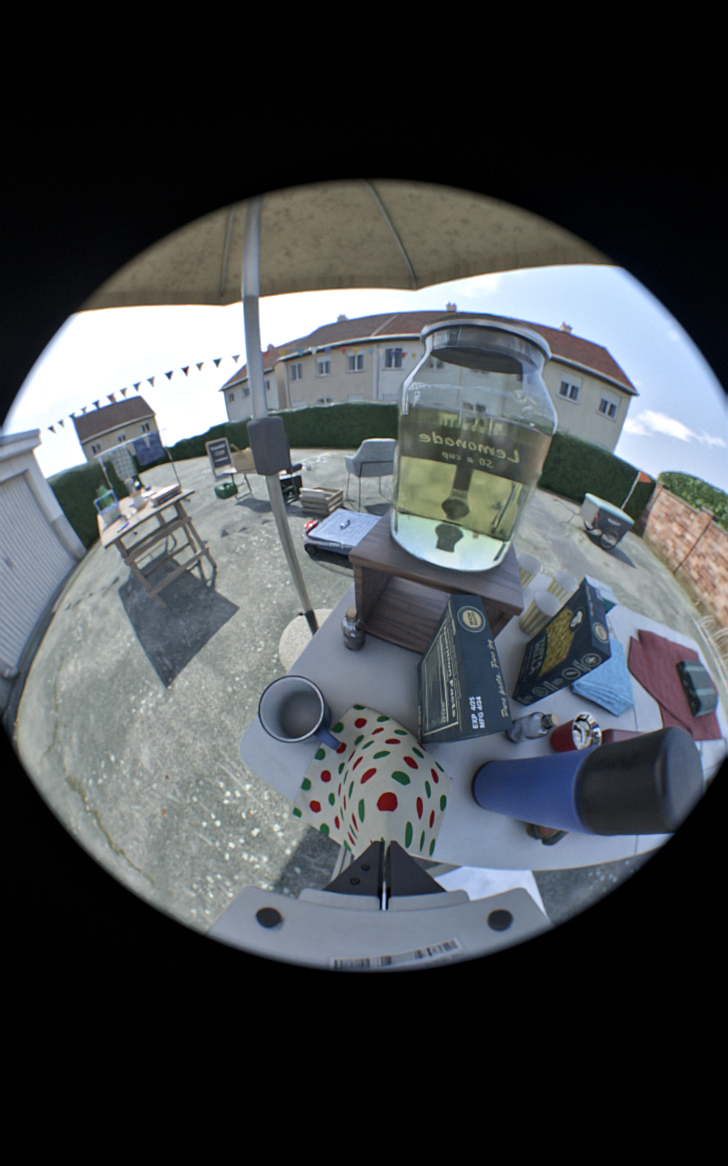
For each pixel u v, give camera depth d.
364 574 0.305
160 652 0.965
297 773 0.205
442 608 0.416
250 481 3.540
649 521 2.564
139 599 1.273
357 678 0.322
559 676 0.198
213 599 1.347
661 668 0.224
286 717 0.263
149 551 1.840
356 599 0.342
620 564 1.857
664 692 0.179
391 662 0.344
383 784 0.103
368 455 1.911
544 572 1.656
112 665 0.788
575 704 0.248
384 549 0.274
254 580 1.512
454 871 0.152
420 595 0.442
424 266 0.401
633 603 1.308
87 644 0.820
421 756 0.167
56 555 1.201
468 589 0.223
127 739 0.508
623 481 2.792
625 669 0.254
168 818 0.313
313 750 0.233
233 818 0.428
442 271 0.403
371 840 0.067
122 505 1.228
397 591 0.450
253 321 0.209
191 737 0.656
